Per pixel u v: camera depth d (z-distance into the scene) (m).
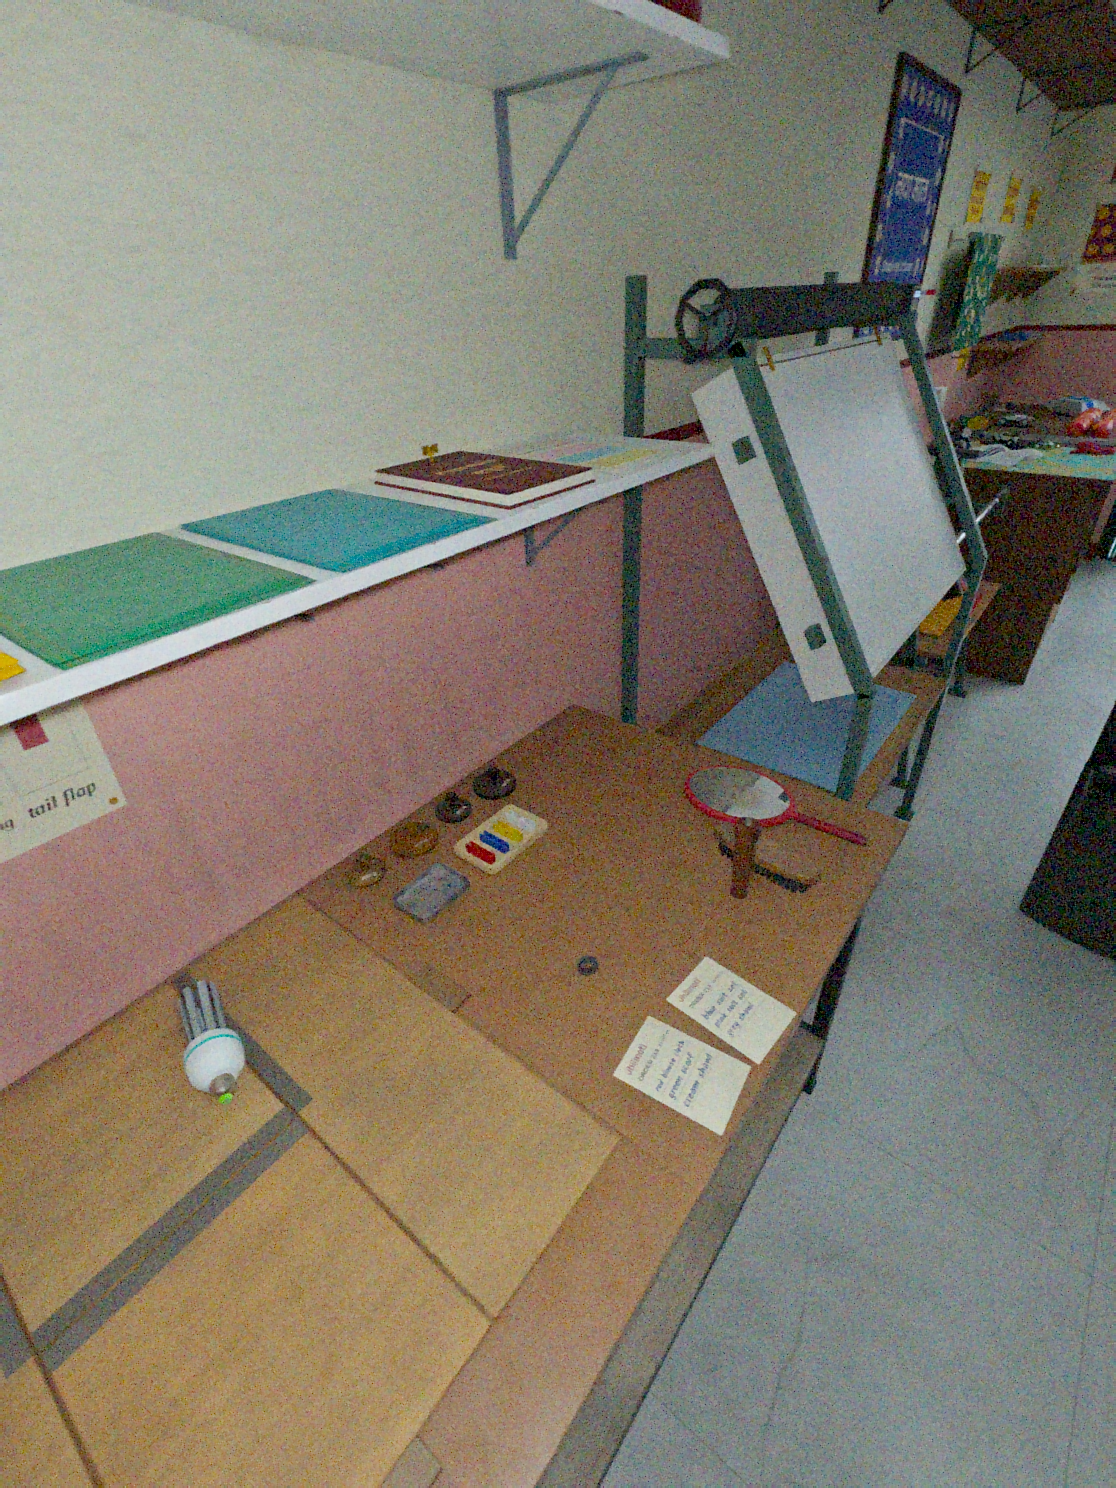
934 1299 1.202
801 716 1.846
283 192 0.736
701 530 1.716
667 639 1.758
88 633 0.499
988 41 2.180
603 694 1.593
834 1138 1.434
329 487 0.886
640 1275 0.622
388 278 0.859
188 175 0.666
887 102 1.776
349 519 0.737
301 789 1.002
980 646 3.018
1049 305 3.827
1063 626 3.463
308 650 0.938
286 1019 0.844
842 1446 1.054
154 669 0.786
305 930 0.964
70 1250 0.644
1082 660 3.152
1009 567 2.815
